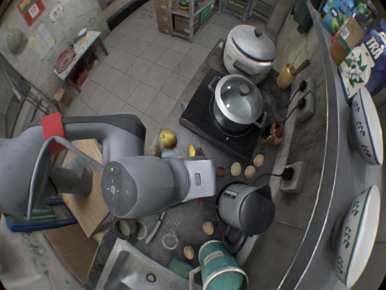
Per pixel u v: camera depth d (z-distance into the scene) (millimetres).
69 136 172
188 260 486
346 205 100
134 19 1991
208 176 262
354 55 96
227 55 599
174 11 1403
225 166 584
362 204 54
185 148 600
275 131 522
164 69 1656
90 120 201
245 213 333
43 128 127
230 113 458
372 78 63
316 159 308
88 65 1603
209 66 708
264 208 316
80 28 1310
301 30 583
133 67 1672
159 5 1386
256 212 331
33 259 299
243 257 425
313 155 330
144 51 1745
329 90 135
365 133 77
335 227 94
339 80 154
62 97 1347
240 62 551
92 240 1069
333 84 125
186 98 657
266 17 1794
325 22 201
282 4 1333
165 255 490
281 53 1247
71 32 1201
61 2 711
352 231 52
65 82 1565
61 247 639
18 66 572
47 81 1209
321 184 108
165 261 482
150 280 582
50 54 1050
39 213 667
